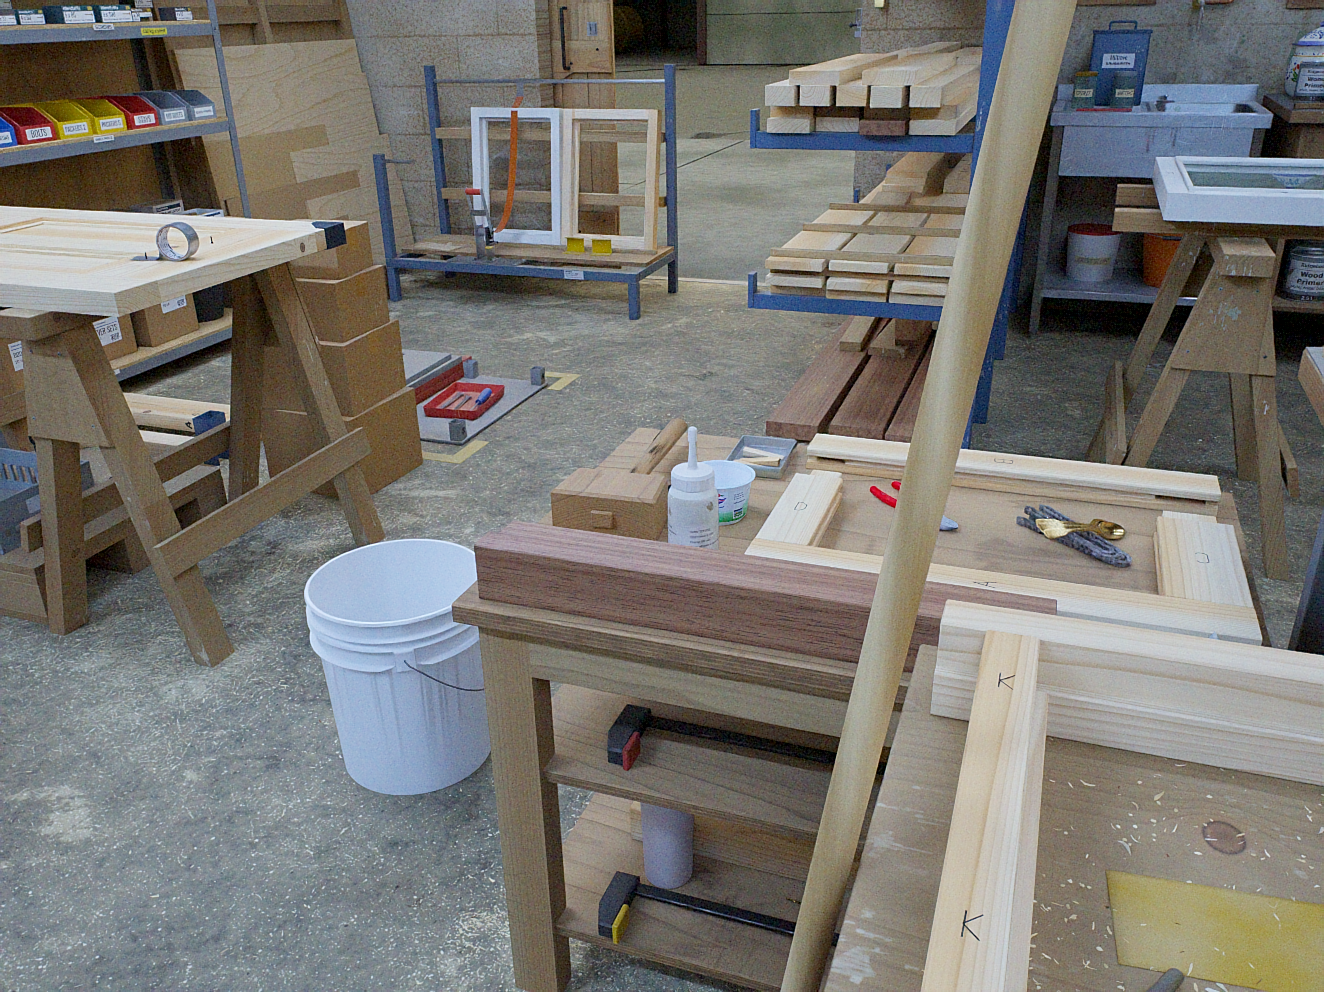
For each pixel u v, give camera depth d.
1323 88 3.739
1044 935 0.586
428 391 3.825
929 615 1.068
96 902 1.681
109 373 2.121
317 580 1.894
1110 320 4.553
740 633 1.152
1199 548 1.265
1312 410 3.530
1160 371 3.927
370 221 5.325
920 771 0.712
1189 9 4.135
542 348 4.356
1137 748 0.723
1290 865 0.629
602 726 1.422
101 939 1.613
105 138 3.661
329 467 2.616
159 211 4.246
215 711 2.135
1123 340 4.287
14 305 2.032
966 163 4.260
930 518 0.526
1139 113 3.873
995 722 0.642
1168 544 1.276
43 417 2.134
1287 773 0.693
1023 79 0.436
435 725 1.848
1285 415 3.494
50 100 3.899
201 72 4.416
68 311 1.990
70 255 2.314
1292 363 3.978
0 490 2.771
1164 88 4.252
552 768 1.346
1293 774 0.692
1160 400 2.456
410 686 1.797
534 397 3.811
